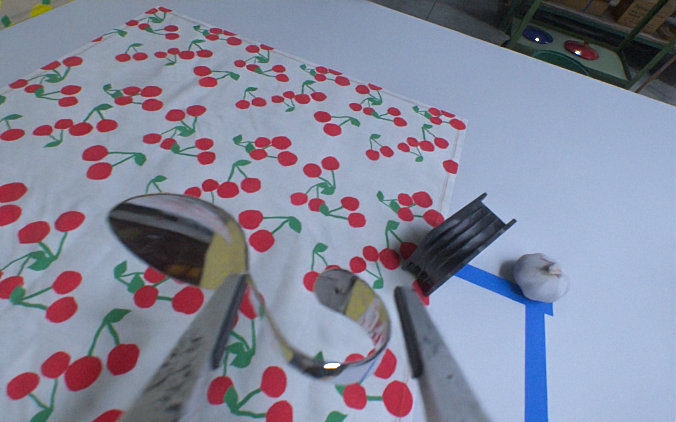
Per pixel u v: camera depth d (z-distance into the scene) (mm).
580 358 298
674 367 307
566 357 296
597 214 414
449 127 470
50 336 241
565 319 319
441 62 580
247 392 240
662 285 363
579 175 454
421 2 2810
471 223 267
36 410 215
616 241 391
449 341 287
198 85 435
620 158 495
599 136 521
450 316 301
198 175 348
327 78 492
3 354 230
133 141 361
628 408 278
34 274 264
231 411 232
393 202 370
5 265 264
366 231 340
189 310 267
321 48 542
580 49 2087
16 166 319
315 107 447
